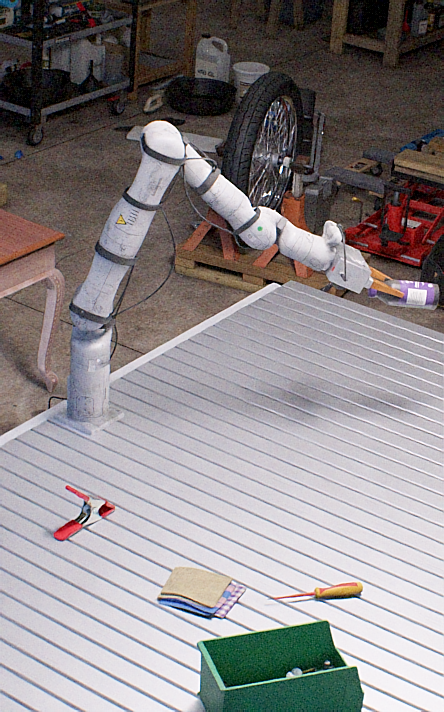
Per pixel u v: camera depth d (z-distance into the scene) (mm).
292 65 8721
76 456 3255
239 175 5398
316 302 4109
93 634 2693
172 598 2803
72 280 5742
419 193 6898
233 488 3217
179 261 5872
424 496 3257
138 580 2864
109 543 2967
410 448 3441
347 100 8198
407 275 6109
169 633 2727
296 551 3024
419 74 8814
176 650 2680
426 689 2657
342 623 2809
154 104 7700
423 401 3654
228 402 3550
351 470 3326
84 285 3214
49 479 3157
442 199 6946
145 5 7686
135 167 6931
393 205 6163
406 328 4017
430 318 5759
